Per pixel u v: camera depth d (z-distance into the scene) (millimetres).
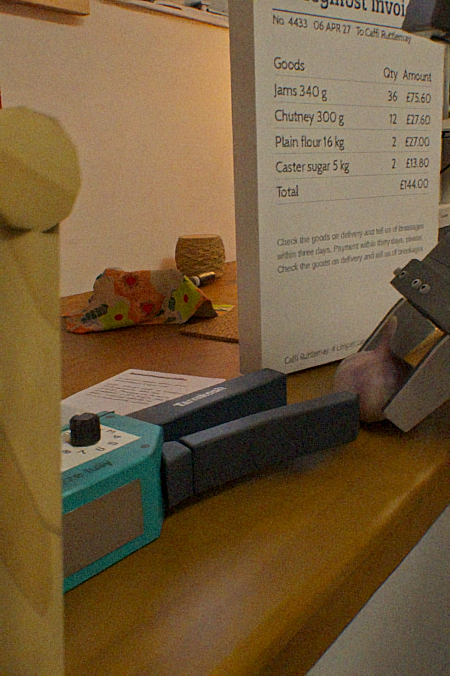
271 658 242
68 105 906
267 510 325
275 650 243
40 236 120
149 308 729
